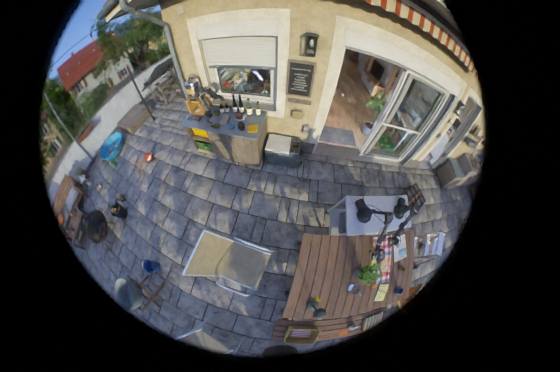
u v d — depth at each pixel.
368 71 4.647
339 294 0.702
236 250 1.367
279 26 1.364
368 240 1.043
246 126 2.097
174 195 2.208
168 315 0.682
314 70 1.624
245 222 1.953
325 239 1.151
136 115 3.479
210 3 1.265
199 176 2.491
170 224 1.841
